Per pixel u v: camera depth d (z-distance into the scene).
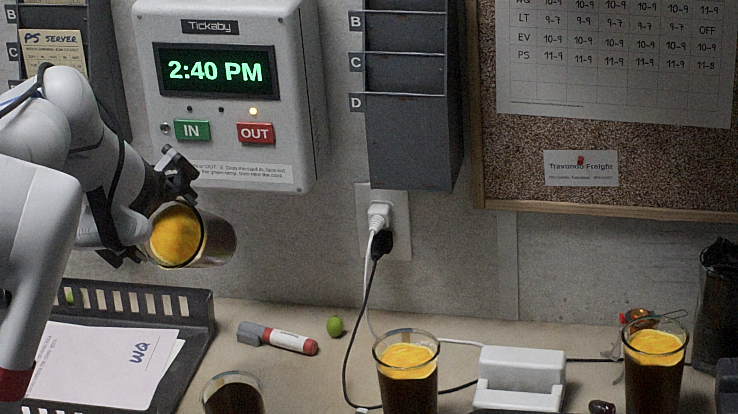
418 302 1.954
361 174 1.868
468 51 1.725
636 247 1.832
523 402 1.732
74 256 2.049
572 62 1.705
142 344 1.933
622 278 1.861
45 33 1.767
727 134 1.708
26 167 1.021
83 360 1.911
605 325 1.905
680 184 1.758
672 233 1.810
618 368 1.827
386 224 1.861
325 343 1.917
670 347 1.681
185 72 1.720
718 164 1.732
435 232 1.889
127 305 1.971
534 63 1.717
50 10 1.772
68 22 1.775
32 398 1.753
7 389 1.020
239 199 1.932
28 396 1.853
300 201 1.912
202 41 1.696
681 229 1.804
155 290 1.947
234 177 1.786
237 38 1.683
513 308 1.920
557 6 1.672
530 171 1.796
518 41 1.707
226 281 2.009
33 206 1.000
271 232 1.948
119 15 1.826
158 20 1.694
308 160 1.759
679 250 1.820
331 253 1.944
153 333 1.952
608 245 1.840
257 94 1.714
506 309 1.924
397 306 1.965
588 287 1.880
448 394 1.809
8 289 1.026
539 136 1.768
